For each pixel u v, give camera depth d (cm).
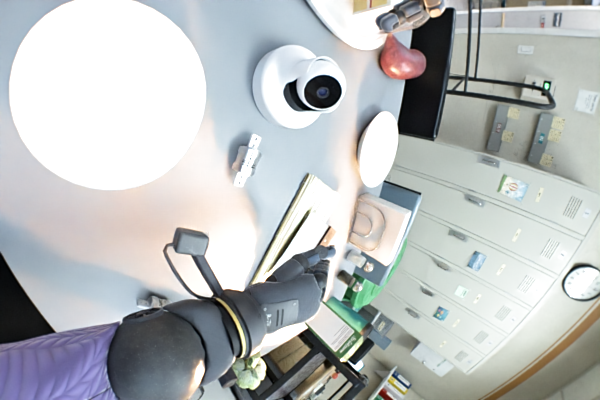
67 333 7.4
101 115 13.4
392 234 42.0
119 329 9.1
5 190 9.5
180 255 24.3
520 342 99.3
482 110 117.1
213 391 156.1
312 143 31.2
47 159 10.9
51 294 14.3
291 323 18.0
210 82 18.6
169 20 12.6
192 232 14.2
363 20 25.1
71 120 11.8
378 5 20.2
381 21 13.9
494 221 101.5
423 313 149.9
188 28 14.7
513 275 91.0
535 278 78.7
